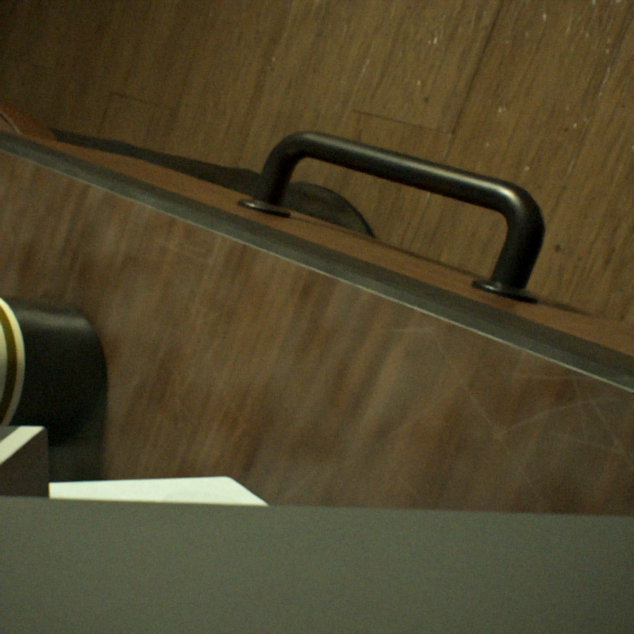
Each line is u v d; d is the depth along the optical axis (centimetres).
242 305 34.7
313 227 44.2
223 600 7.3
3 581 7.5
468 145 119.4
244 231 35.2
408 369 30.2
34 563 7.8
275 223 41.4
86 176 40.9
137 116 157.9
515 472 27.7
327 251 35.2
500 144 116.7
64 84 170.5
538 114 114.0
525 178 114.3
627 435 25.9
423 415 29.7
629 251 105.8
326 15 135.1
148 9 158.4
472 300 32.3
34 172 43.1
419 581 7.6
